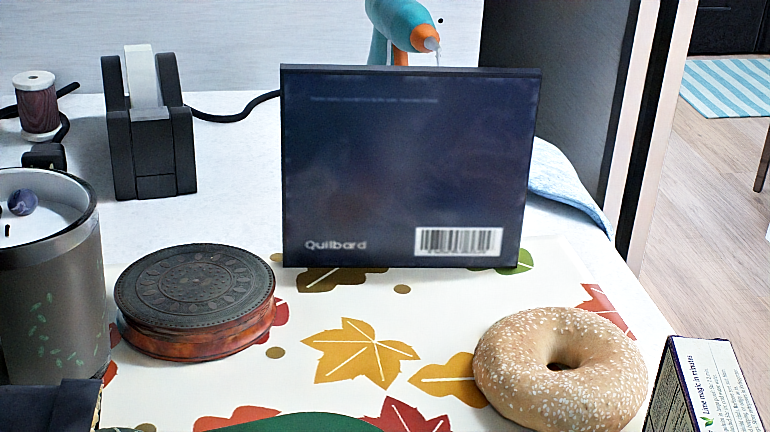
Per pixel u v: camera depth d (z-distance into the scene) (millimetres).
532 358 437
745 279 2230
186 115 589
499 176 519
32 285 386
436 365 468
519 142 510
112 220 583
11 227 422
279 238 572
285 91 487
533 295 528
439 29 788
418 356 474
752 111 3174
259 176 645
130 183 599
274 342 479
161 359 461
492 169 517
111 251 551
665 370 372
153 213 593
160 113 584
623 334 455
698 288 2186
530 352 441
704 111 3157
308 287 525
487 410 439
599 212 600
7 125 703
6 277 379
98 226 417
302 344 478
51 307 397
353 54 787
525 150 512
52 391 294
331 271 541
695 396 342
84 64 755
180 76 773
